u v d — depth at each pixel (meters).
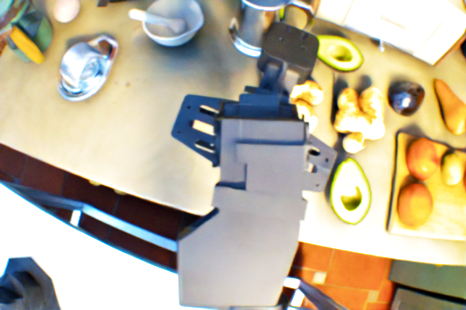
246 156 0.161
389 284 1.232
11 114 0.501
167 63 0.511
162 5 0.491
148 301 0.582
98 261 0.603
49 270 0.595
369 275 1.250
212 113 0.298
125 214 1.342
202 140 0.284
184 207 0.456
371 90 0.458
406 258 0.427
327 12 0.483
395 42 0.483
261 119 0.164
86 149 0.479
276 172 0.160
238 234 0.161
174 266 1.286
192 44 0.519
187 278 0.162
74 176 1.386
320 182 0.279
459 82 0.500
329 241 0.439
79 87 0.503
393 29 0.452
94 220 1.336
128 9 0.544
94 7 0.551
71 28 0.541
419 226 0.422
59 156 0.478
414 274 1.006
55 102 0.502
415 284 0.964
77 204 1.160
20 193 0.686
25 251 0.604
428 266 0.922
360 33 0.499
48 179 1.384
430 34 0.412
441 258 0.420
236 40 0.509
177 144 0.478
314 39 0.256
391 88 0.484
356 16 0.463
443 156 0.448
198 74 0.505
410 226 0.414
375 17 0.443
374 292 1.227
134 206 1.350
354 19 0.473
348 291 1.237
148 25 0.484
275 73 0.253
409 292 1.014
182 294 0.162
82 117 0.493
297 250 1.293
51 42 0.536
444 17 0.357
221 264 0.161
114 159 0.475
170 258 1.295
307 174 0.280
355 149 0.438
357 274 1.254
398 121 0.481
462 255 0.417
